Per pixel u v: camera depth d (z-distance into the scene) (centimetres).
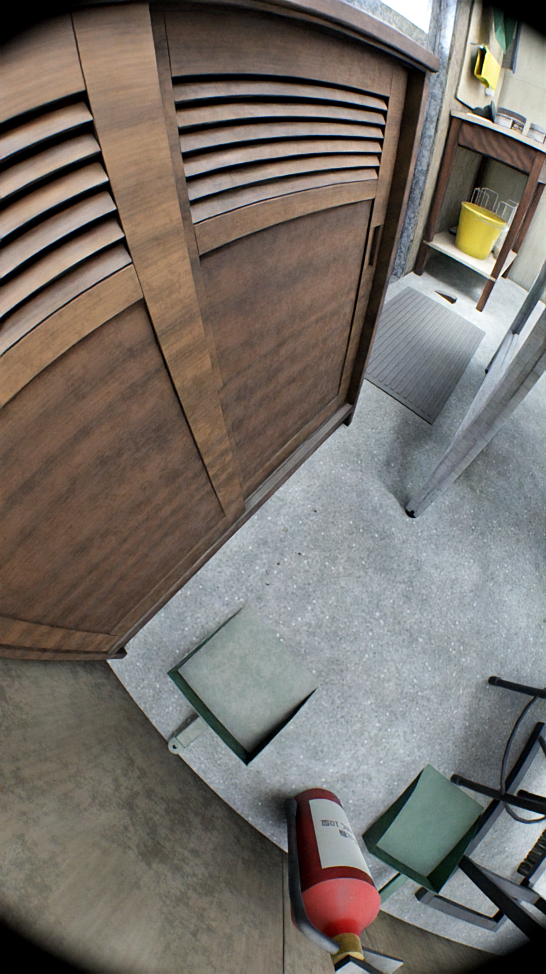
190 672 60.5
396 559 71.9
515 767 44.5
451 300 123.1
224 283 28.9
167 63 9.0
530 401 96.7
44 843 13.4
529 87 50.0
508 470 82.7
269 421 56.5
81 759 29.3
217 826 37.5
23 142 7.1
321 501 79.0
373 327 59.1
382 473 82.4
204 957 10.4
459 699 55.8
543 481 80.8
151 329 24.0
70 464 25.3
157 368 27.3
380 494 79.6
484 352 108.2
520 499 78.2
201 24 7.4
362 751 52.4
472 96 58.2
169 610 66.9
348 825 35.8
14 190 8.7
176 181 17.1
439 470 57.9
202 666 61.2
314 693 58.8
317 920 15.9
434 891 28.5
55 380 19.5
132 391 26.6
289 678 60.2
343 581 69.9
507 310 127.5
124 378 25.0
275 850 39.8
